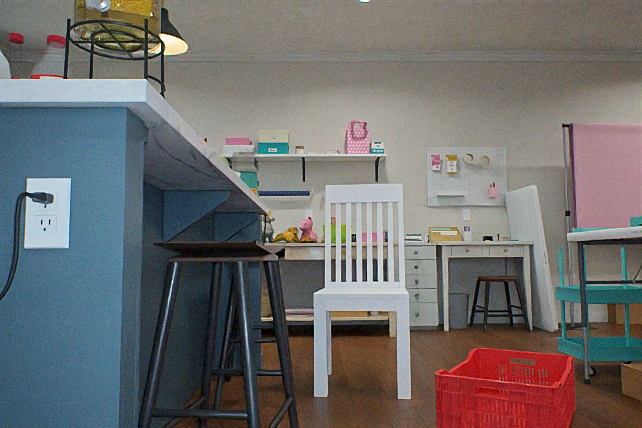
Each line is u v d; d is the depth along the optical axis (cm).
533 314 448.3
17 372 80.5
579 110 494.0
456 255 431.7
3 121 83.8
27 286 81.6
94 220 82.7
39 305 81.4
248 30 443.5
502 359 223.5
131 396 85.7
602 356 263.5
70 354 80.8
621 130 458.1
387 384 250.0
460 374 203.2
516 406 166.2
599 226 450.8
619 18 425.7
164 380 188.2
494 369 224.8
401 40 466.1
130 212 85.7
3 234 82.3
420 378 261.8
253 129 487.5
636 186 454.3
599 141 457.2
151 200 174.3
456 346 353.9
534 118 492.6
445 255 431.0
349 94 491.8
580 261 253.5
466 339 383.4
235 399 225.3
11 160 83.3
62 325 81.2
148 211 171.1
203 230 255.4
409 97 492.5
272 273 153.0
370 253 278.0
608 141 457.3
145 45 101.4
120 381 80.9
